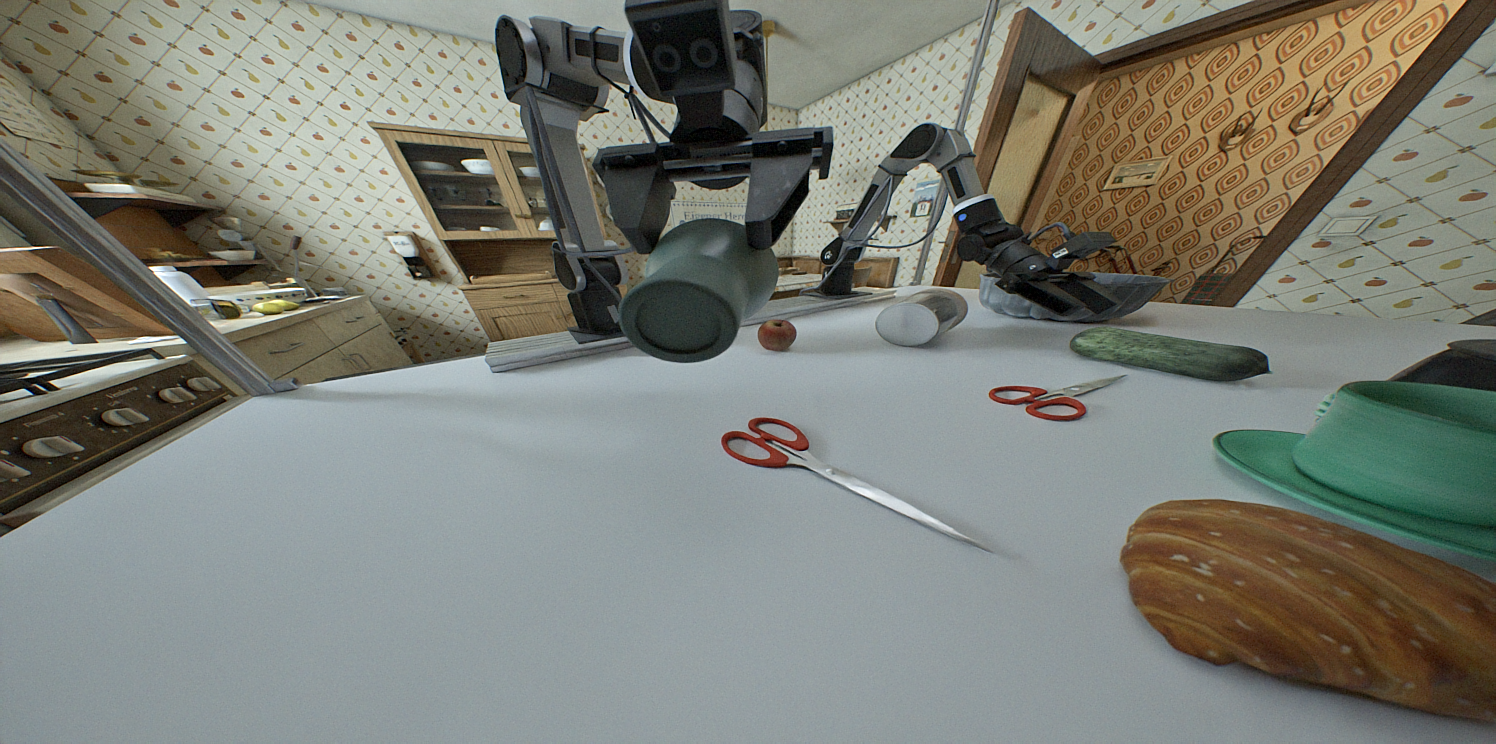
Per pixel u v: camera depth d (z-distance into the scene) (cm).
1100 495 19.9
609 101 213.9
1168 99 233.0
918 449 25.0
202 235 157.5
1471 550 14.4
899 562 16.3
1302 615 10.9
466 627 14.3
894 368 40.8
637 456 25.6
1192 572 12.8
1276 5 113.6
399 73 165.4
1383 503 17.2
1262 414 27.6
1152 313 61.7
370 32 155.6
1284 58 196.7
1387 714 10.6
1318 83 191.6
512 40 30.3
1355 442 17.4
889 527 18.3
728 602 14.8
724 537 18.2
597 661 12.9
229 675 13.0
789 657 12.8
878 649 12.9
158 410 64.4
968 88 81.8
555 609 14.9
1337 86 187.9
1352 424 17.5
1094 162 271.2
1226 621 11.5
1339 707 10.8
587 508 20.6
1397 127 106.1
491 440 28.7
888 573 15.8
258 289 127.8
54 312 73.5
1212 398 30.5
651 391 37.3
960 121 85.1
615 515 20.0
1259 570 12.0
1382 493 16.9
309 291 148.4
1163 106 235.7
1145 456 23.2
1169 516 15.2
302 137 159.3
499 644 13.6
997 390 33.3
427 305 214.0
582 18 160.8
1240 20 119.7
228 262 139.9
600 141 221.2
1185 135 232.8
